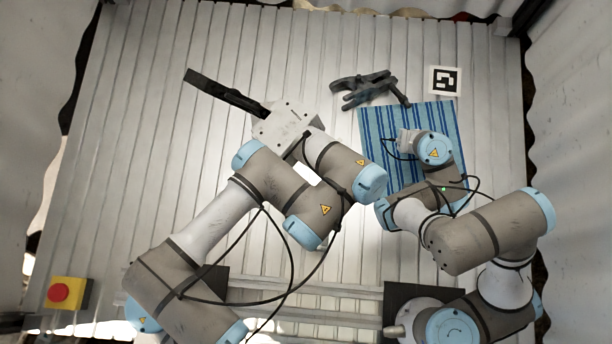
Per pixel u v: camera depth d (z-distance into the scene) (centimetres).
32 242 173.5
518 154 107.9
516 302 72.0
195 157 107.2
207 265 96.3
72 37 112.5
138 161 106.8
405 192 81.9
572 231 87.2
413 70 114.4
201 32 117.2
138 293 54.8
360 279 99.8
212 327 53.3
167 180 105.5
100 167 106.3
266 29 117.6
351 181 61.5
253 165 62.1
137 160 106.9
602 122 81.9
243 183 60.9
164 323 54.2
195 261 57.7
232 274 96.3
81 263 99.8
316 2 117.6
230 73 113.8
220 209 59.9
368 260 100.4
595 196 83.2
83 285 94.3
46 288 98.3
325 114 110.7
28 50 94.9
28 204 99.1
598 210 79.7
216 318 54.0
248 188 60.8
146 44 116.1
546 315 166.8
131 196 104.3
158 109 110.8
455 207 82.0
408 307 91.9
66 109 189.9
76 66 195.9
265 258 101.5
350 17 118.9
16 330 90.9
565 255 91.7
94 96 112.7
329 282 96.1
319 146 65.4
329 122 110.0
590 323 83.0
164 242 58.1
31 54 95.9
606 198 78.6
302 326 96.2
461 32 117.7
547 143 99.2
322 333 95.8
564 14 98.3
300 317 93.9
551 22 106.8
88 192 105.6
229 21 119.7
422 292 94.9
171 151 108.9
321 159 64.7
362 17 118.9
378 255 101.9
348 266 99.9
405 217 75.2
